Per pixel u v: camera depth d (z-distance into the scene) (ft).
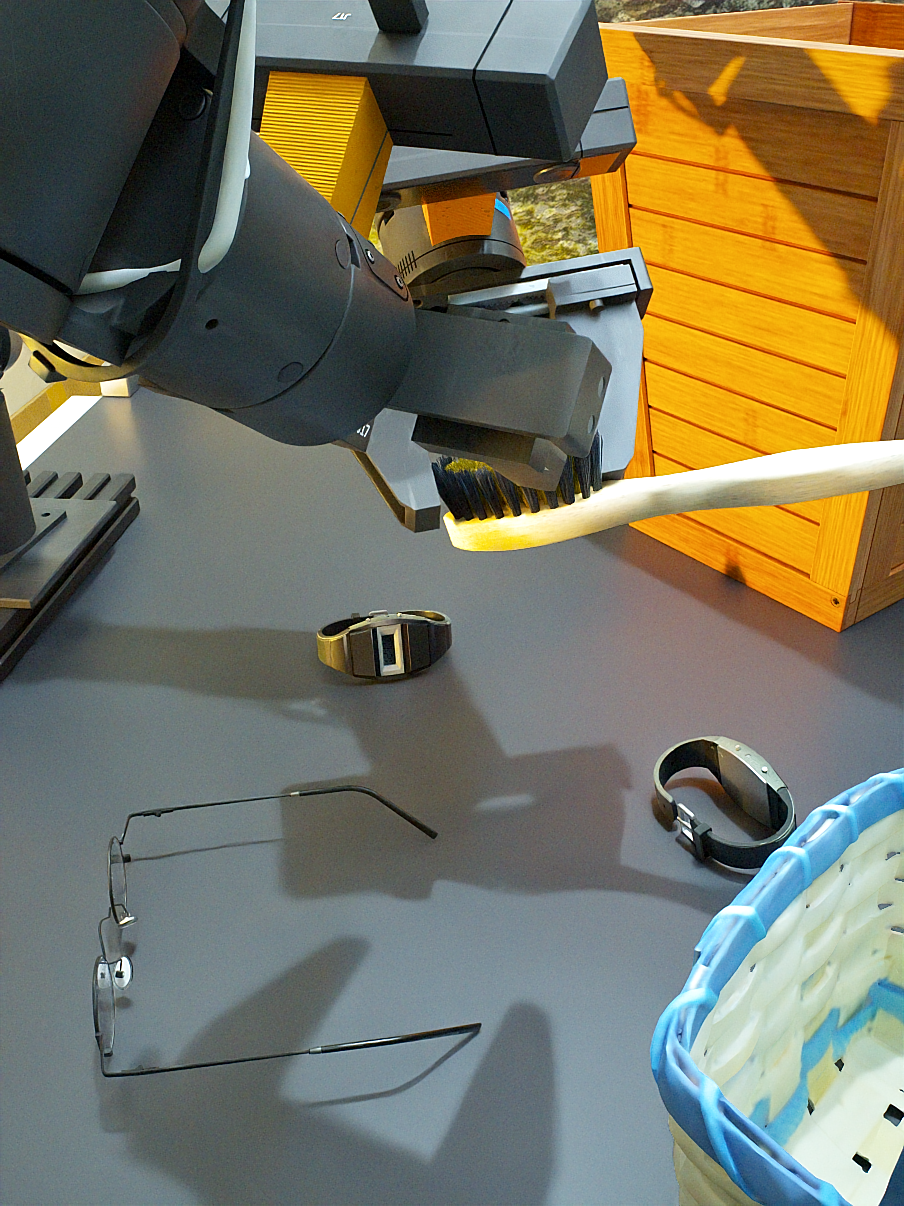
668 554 2.532
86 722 2.056
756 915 1.096
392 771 1.924
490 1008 1.508
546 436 0.948
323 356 0.893
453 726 2.024
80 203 0.631
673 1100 0.951
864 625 2.271
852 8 2.512
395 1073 1.426
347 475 2.914
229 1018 1.502
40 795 1.889
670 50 1.994
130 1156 1.336
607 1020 1.487
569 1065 1.430
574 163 1.416
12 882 1.720
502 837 1.783
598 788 1.876
